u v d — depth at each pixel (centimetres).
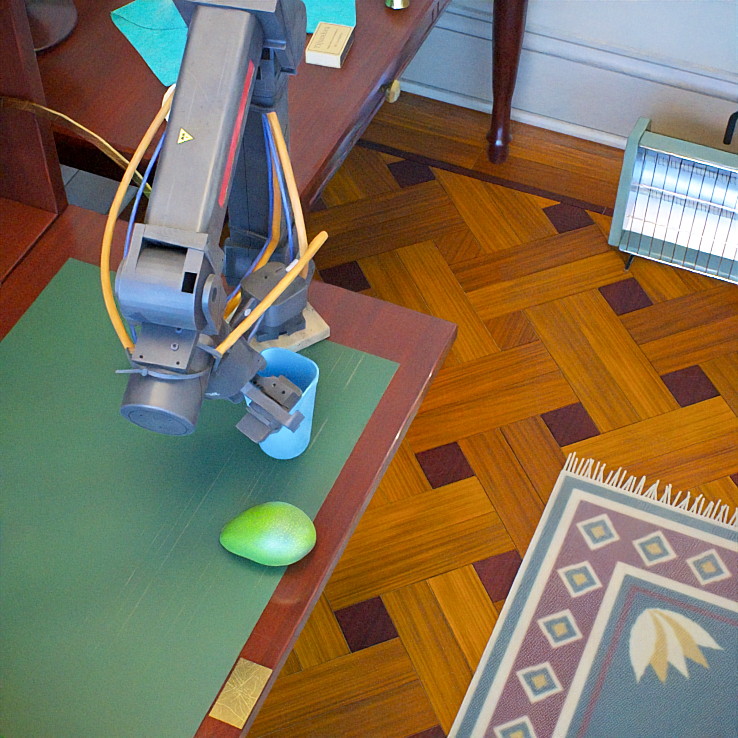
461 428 236.0
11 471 136.3
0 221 159.6
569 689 203.5
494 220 269.5
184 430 113.4
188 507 133.5
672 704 201.9
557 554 218.7
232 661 122.7
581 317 252.8
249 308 121.2
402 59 195.6
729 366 245.0
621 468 230.3
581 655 207.1
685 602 213.0
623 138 282.5
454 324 149.1
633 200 259.3
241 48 110.1
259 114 122.6
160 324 109.5
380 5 189.6
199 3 111.0
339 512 133.2
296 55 119.4
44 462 137.0
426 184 276.2
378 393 142.7
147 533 131.5
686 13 259.1
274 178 125.4
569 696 202.7
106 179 264.2
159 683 121.3
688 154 239.6
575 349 247.7
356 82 178.6
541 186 275.8
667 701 202.2
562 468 230.5
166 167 108.8
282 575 128.5
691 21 259.9
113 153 147.7
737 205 256.6
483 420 237.2
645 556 218.4
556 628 210.1
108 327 148.7
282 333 145.4
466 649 208.6
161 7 187.7
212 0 110.6
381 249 264.3
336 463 136.9
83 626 125.0
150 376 110.9
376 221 269.3
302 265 120.4
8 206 161.3
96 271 154.2
